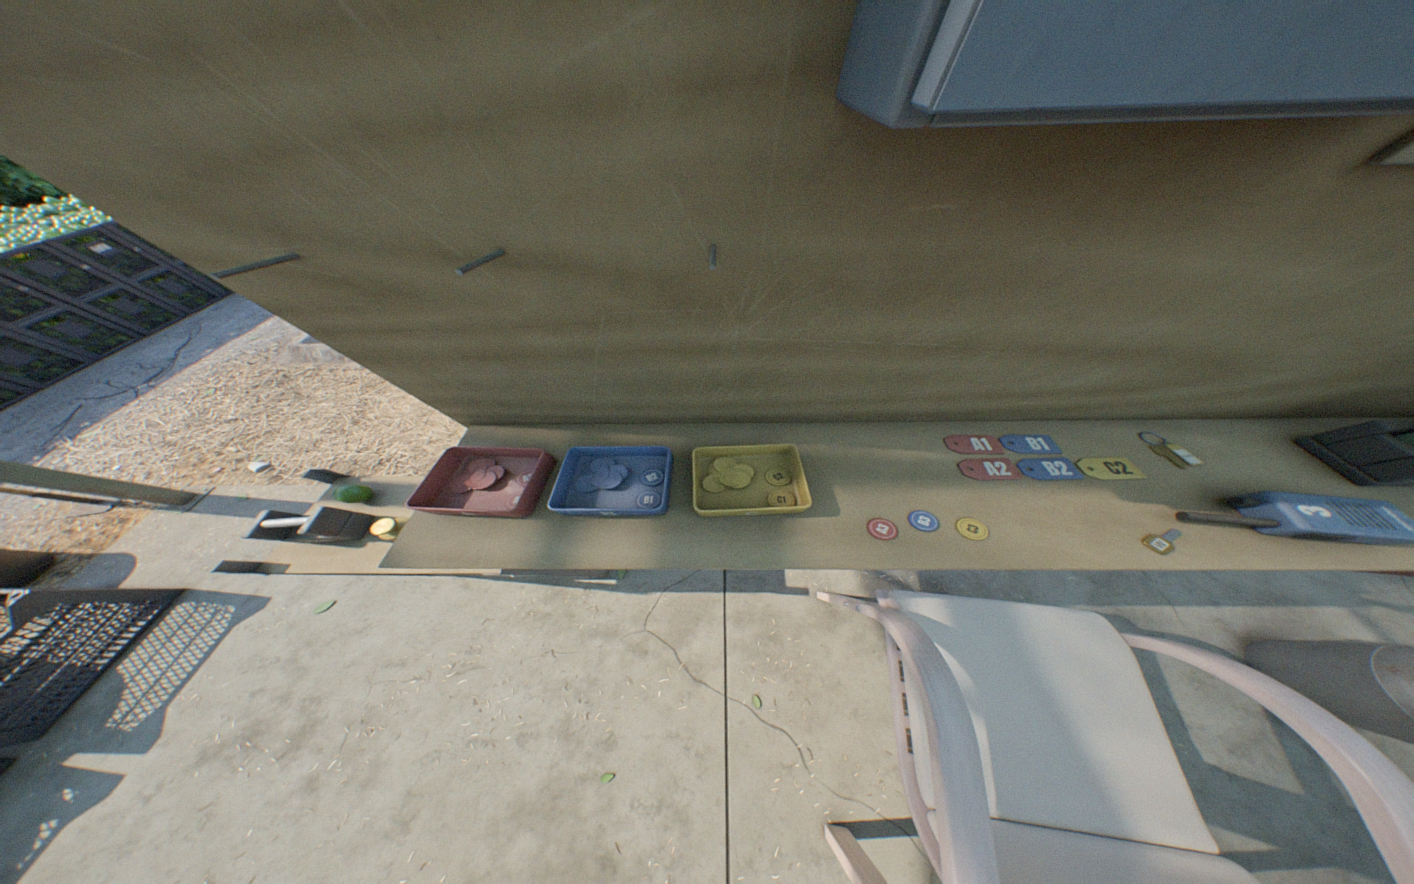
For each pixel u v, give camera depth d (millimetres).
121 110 147
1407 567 301
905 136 154
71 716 923
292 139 156
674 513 353
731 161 164
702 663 969
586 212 187
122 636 1040
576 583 1122
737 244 204
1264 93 79
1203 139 155
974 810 402
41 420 1700
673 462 396
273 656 1005
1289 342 287
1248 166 165
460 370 329
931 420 429
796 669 955
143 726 906
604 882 719
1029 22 69
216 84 139
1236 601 1042
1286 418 421
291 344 1938
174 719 914
